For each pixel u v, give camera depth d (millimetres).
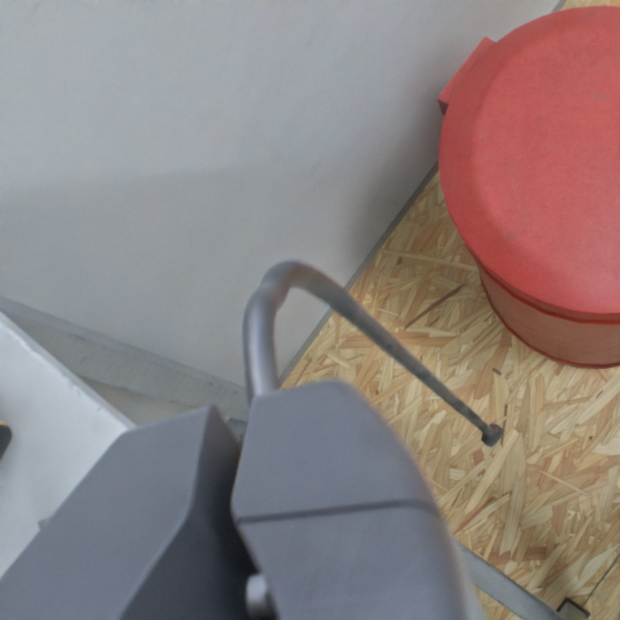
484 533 1183
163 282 824
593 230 815
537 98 836
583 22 847
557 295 823
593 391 1193
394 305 1234
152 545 107
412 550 97
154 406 958
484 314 1220
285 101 816
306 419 123
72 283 699
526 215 823
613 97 828
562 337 1005
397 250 1244
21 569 110
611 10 855
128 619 100
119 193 683
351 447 115
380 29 882
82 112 589
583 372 1197
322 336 1239
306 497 109
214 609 117
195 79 678
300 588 96
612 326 904
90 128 607
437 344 1222
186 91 678
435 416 1209
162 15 598
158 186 724
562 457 1186
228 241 886
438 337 1223
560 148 826
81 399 438
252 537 105
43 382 441
